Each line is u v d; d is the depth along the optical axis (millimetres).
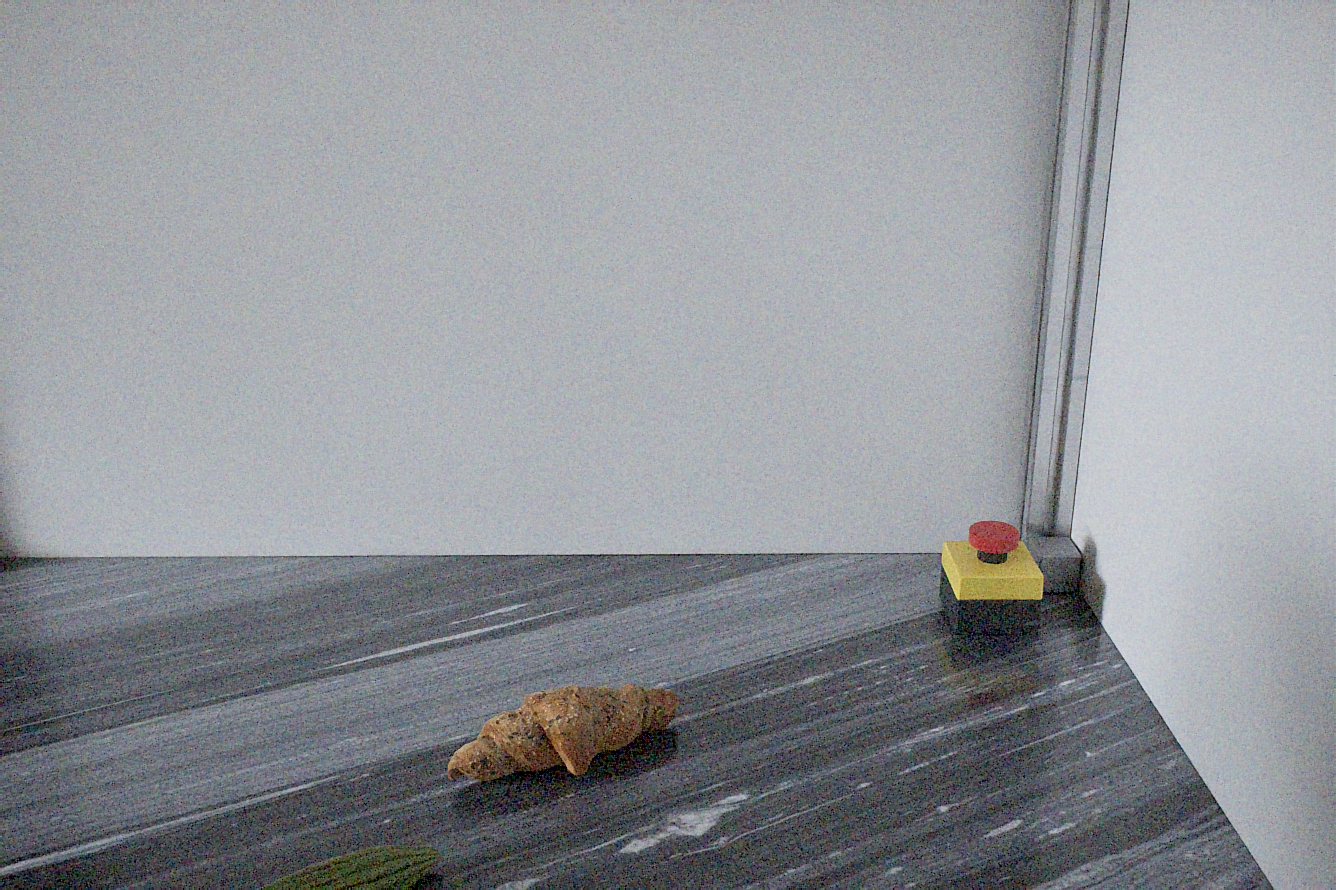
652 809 738
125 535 1100
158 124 966
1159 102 818
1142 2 848
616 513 1076
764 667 897
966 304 998
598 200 977
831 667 895
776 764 780
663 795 751
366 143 966
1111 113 902
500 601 1008
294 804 750
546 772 777
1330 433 595
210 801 755
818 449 1048
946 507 1064
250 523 1091
